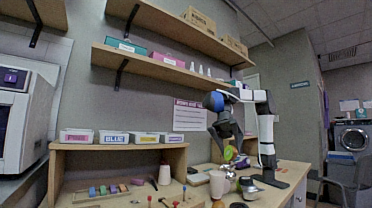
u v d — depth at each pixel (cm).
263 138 63.8
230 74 133.4
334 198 137.5
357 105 271.6
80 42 60.3
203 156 100.6
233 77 137.0
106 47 50.2
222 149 48.7
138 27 80.7
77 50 59.2
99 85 64.5
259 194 49.6
